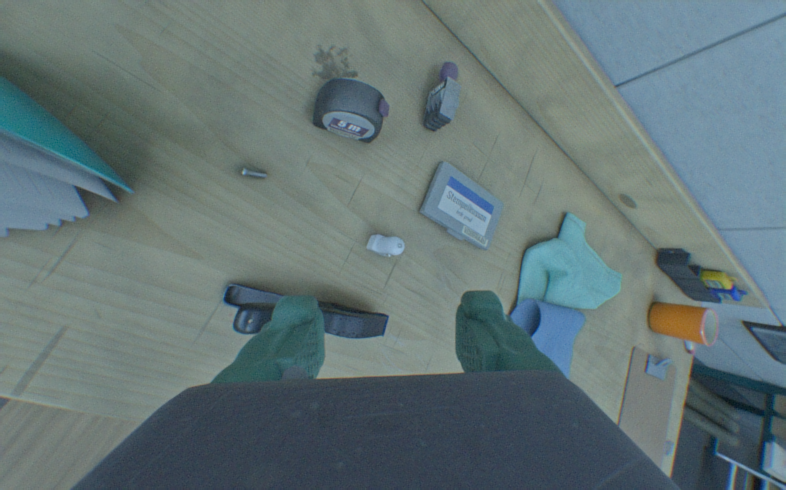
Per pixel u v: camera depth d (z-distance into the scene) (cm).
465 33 42.7
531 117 51.6
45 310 23.9
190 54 28.7
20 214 19.3
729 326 102.2
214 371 29.2
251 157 31.0
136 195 26.7
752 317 89.7
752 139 42.9
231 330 30.0
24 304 23.4
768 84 36.3
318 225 34.2
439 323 41.9
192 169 28.6
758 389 140.6
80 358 24.8
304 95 33.7
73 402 24.6
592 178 58.7
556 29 37.1
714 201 56.1
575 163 57.3
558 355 53.0
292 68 33.1
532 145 51.6
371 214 37.3
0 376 22.7
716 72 37.5
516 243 49.4
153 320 27.1
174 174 28.0
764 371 127.4
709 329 65.5
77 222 24.8
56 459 36.1
